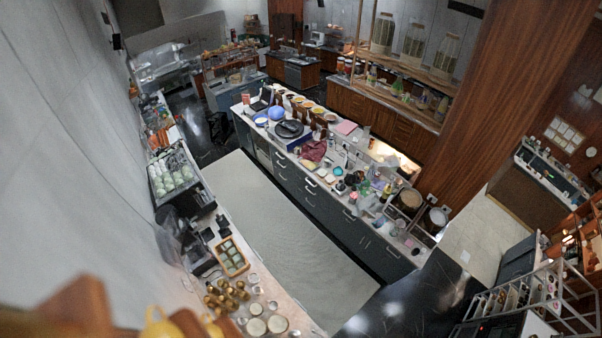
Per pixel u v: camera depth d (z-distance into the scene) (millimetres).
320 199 2549
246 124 3256
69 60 700
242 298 1402
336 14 5937
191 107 5478
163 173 1669
